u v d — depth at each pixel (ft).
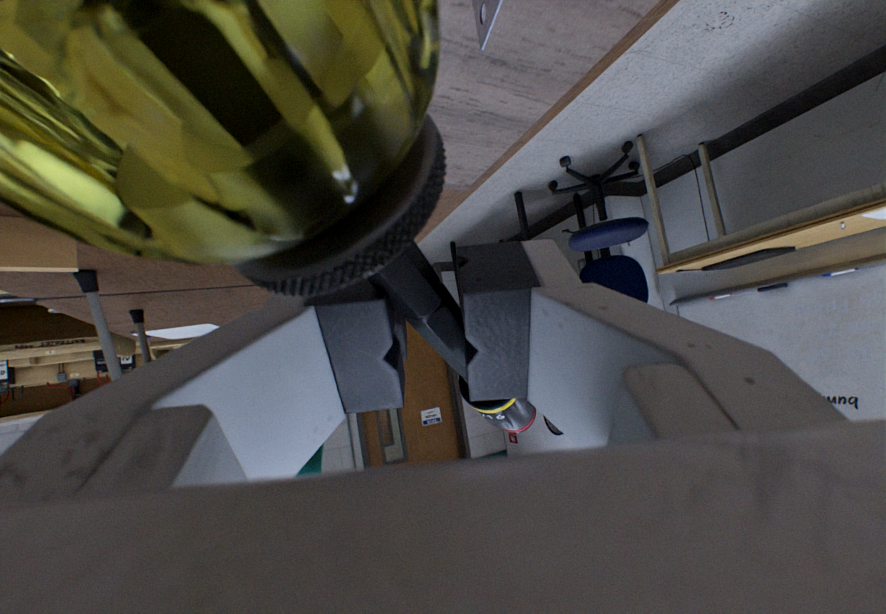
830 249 6.549
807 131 6.654
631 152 7.887
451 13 1.035
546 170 8.104
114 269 2.486
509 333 0.176
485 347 0.179
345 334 0.170
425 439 13.482
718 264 6.843
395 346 0.195
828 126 6.418
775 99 6.755
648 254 9.399
